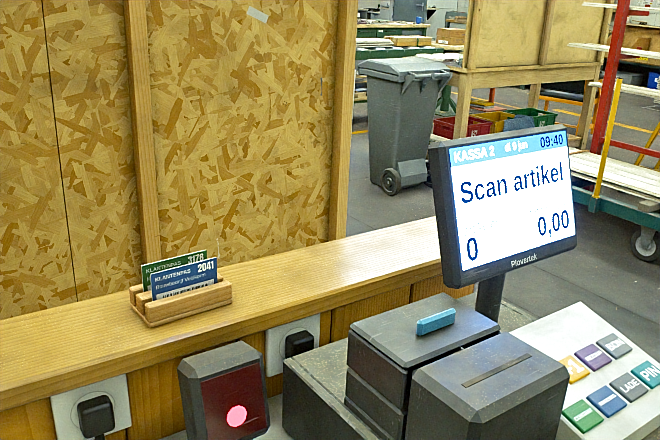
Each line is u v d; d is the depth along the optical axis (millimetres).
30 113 1535
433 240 988
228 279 832
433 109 4416
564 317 756
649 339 2742
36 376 616
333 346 783
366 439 628
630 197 4654
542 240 758
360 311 904
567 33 4843
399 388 584
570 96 6254
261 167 1989
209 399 646
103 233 1753
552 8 4567
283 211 2098
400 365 576
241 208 1996
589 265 3465
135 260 1839
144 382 728
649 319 2913
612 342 725
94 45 1571
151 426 755
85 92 1597
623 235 3915
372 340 610
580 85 6106
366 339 615
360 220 3966
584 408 627
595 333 741
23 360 639
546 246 763
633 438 623
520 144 730
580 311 773
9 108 1503
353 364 643
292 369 736
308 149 2073
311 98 2012
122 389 703
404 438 605
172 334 700
